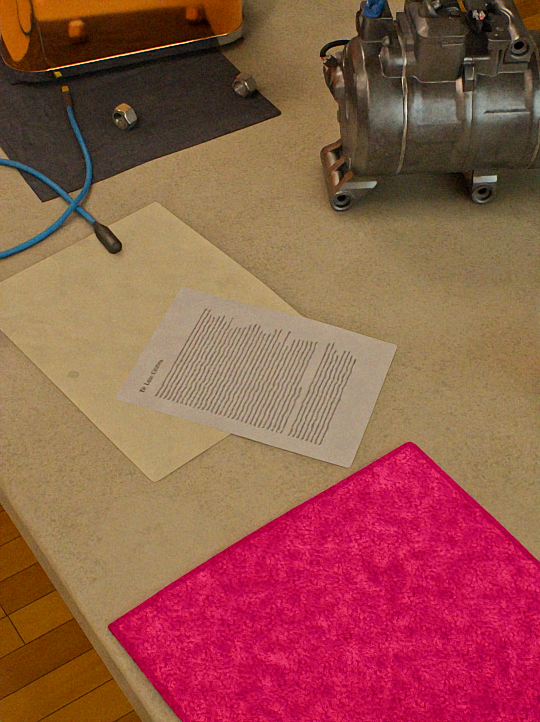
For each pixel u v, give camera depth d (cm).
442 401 102.1
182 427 99.5
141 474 96.2
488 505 94.6
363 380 103.5
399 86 108.5
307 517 93.0
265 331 107.2
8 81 133.3
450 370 104.6
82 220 117.5
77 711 161.1
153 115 129.6
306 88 133.8
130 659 84.8
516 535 92.7
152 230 116.6
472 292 111.4
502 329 108.2
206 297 110.2
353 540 91.5
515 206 120.2
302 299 110.4
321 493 94.7
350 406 101.5
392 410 101.3
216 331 107.1
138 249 114.7
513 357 105.8
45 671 165.1
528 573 89.8
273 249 115.1
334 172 119.6
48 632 169.3
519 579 89.5
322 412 100.9
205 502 94.4
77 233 116.2
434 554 90.6
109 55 132.6
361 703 82.3
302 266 113.5
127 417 100.2
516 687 83.3
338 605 87.7
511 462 97.7
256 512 93.8
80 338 106.4
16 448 97.8
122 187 121.2
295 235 116.5
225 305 109.4
